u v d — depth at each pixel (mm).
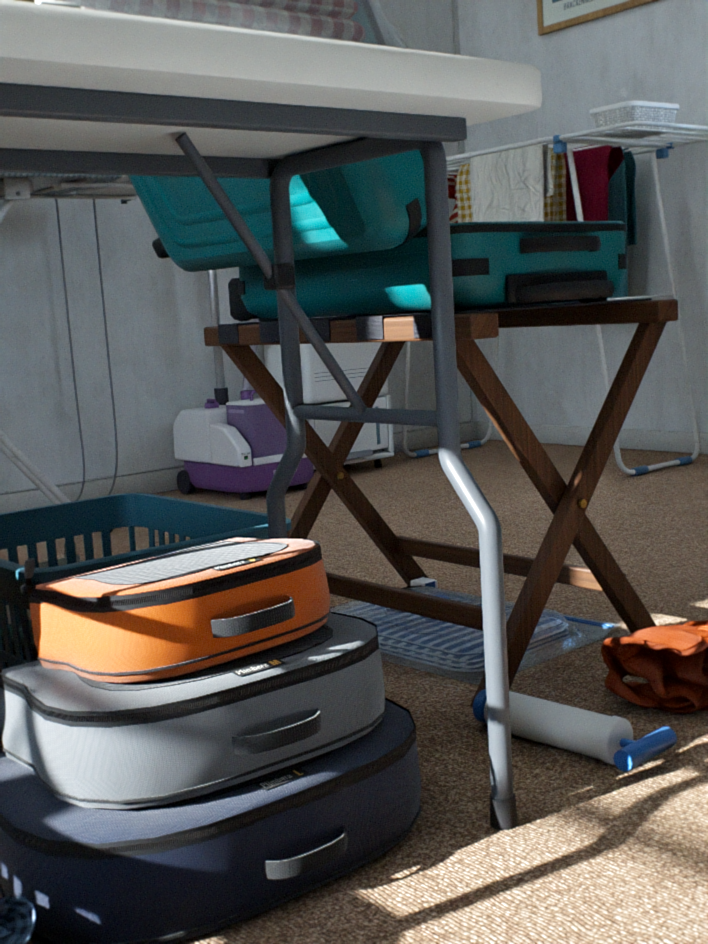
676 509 2704
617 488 3042
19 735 1078
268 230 1507
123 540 2746
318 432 3488
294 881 1010
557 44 3805
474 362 1448
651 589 1998
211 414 3267
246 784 1017
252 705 1003
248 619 1016
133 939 944
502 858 1072
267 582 1055
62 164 1126
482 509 1097
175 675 1006
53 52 753
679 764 1258
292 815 1002
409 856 1087
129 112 861
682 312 3574
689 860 1046
